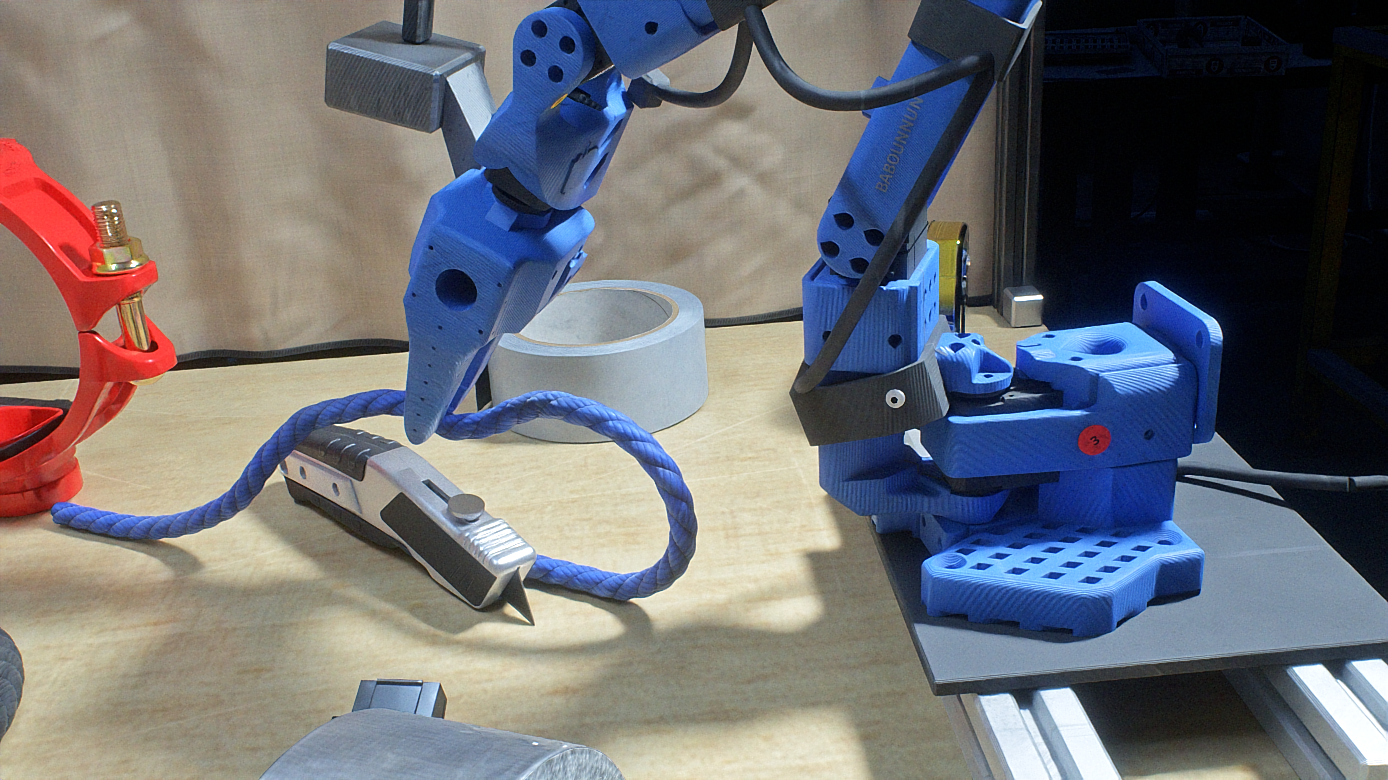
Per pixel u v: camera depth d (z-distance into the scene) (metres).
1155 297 0.451
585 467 0.627
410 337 0.464
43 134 0.720
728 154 0.752
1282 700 0.420
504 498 0.603
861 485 0.448
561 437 0.651
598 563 0.546
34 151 0.724
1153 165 4.425
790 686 0.462
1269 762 0.413
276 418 0.701
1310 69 2.476
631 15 0.402
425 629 0.508
